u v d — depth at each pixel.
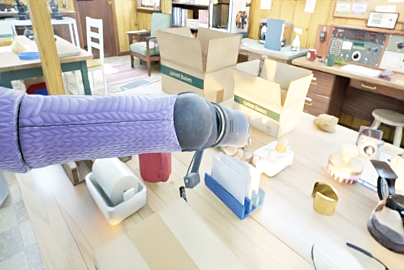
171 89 0.993
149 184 0.535
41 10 1.794
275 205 0.497
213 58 0.836
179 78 0.936
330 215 0.477
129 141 0.274
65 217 0.448
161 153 0.485
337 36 2.429
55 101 0.251
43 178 0.536
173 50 0.901
